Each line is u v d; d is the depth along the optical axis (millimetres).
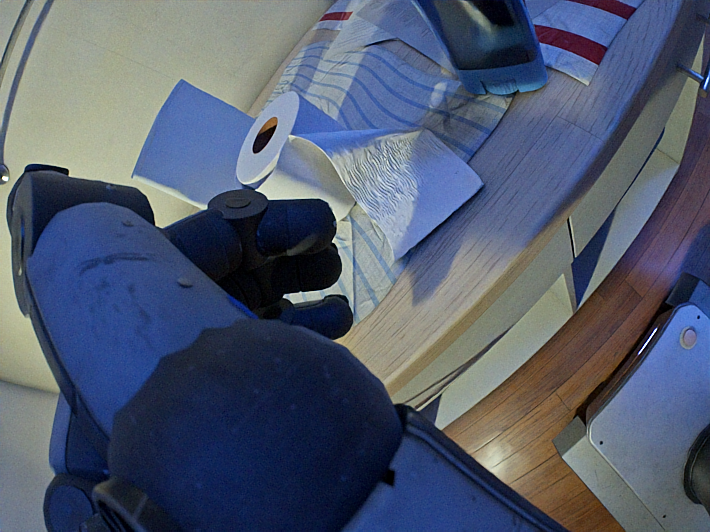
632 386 404
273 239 113
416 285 178
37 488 400
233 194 116
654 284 578
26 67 227
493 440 803
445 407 895
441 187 180
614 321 649
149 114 431
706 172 458
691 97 303
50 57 249
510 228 146
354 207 232
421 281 177
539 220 135
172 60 388
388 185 209
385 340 183
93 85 336
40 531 299
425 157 194
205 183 291
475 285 153
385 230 202
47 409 622
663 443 310
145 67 370
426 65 218
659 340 385
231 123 326
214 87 460
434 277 171
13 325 480
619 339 626
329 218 121
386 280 193
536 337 762
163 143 257
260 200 115
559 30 135
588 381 661
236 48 428
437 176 183
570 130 129
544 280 249
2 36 150
